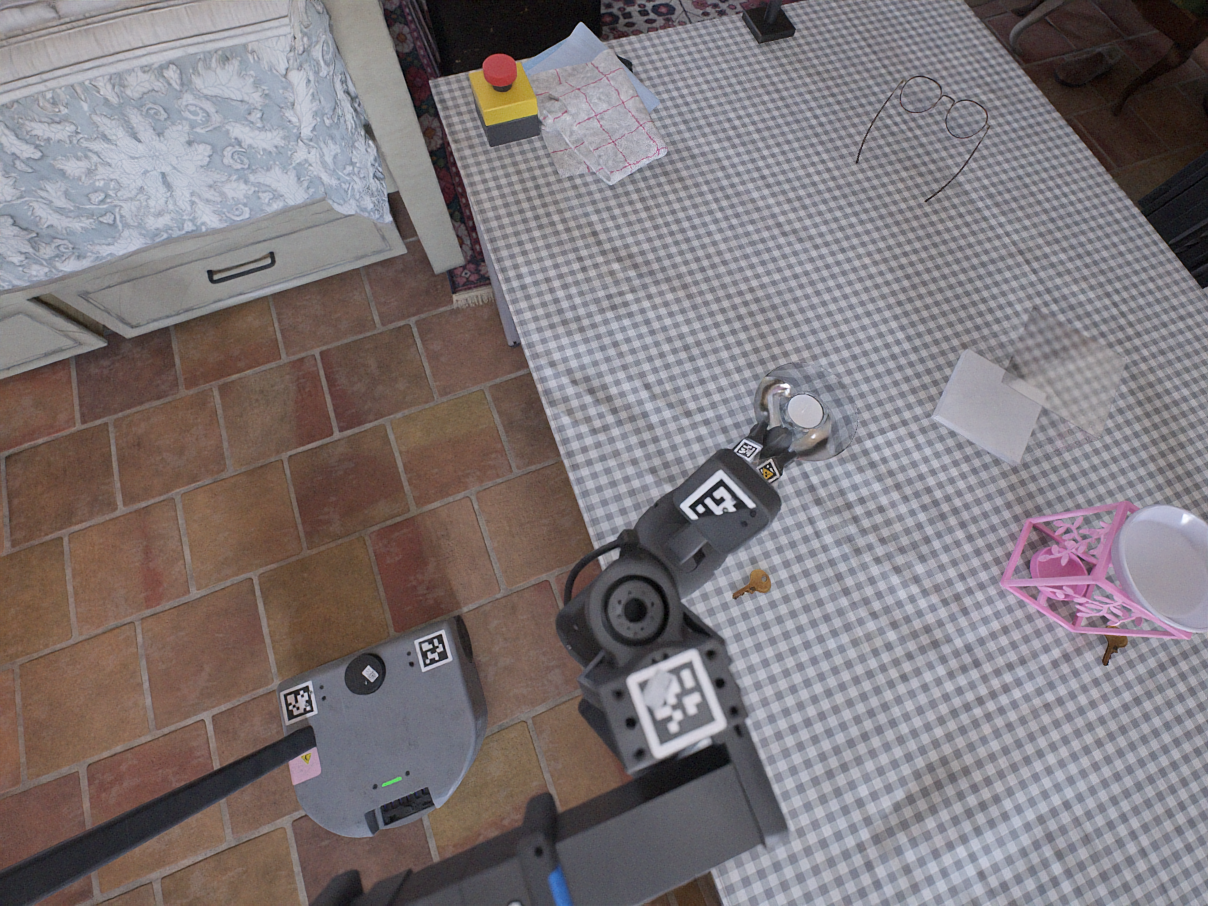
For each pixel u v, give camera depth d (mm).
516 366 1344
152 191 835
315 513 1204
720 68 715
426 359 1341
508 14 1352
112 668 1083
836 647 481
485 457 1265
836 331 588
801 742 454
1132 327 608
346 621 1134
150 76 721
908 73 728
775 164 663
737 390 560
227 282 1260
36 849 976
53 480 1203
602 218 624
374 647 981
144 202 851
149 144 787
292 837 1005
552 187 636
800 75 717
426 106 1605
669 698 195
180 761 1035
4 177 740
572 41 694
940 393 569
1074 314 610
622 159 635
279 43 753
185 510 1194
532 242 609
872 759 452
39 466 1211
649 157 636
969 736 461
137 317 1247
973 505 530
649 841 192
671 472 528
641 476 525
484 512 1221
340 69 819
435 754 922
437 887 188
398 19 1725
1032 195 666
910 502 528
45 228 822
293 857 994
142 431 1249
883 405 561
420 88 1628
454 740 930
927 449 547
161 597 1133
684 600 489
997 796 446
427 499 1227
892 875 425
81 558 1151
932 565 508
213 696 1076
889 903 419
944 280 617
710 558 347
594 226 620
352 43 826
